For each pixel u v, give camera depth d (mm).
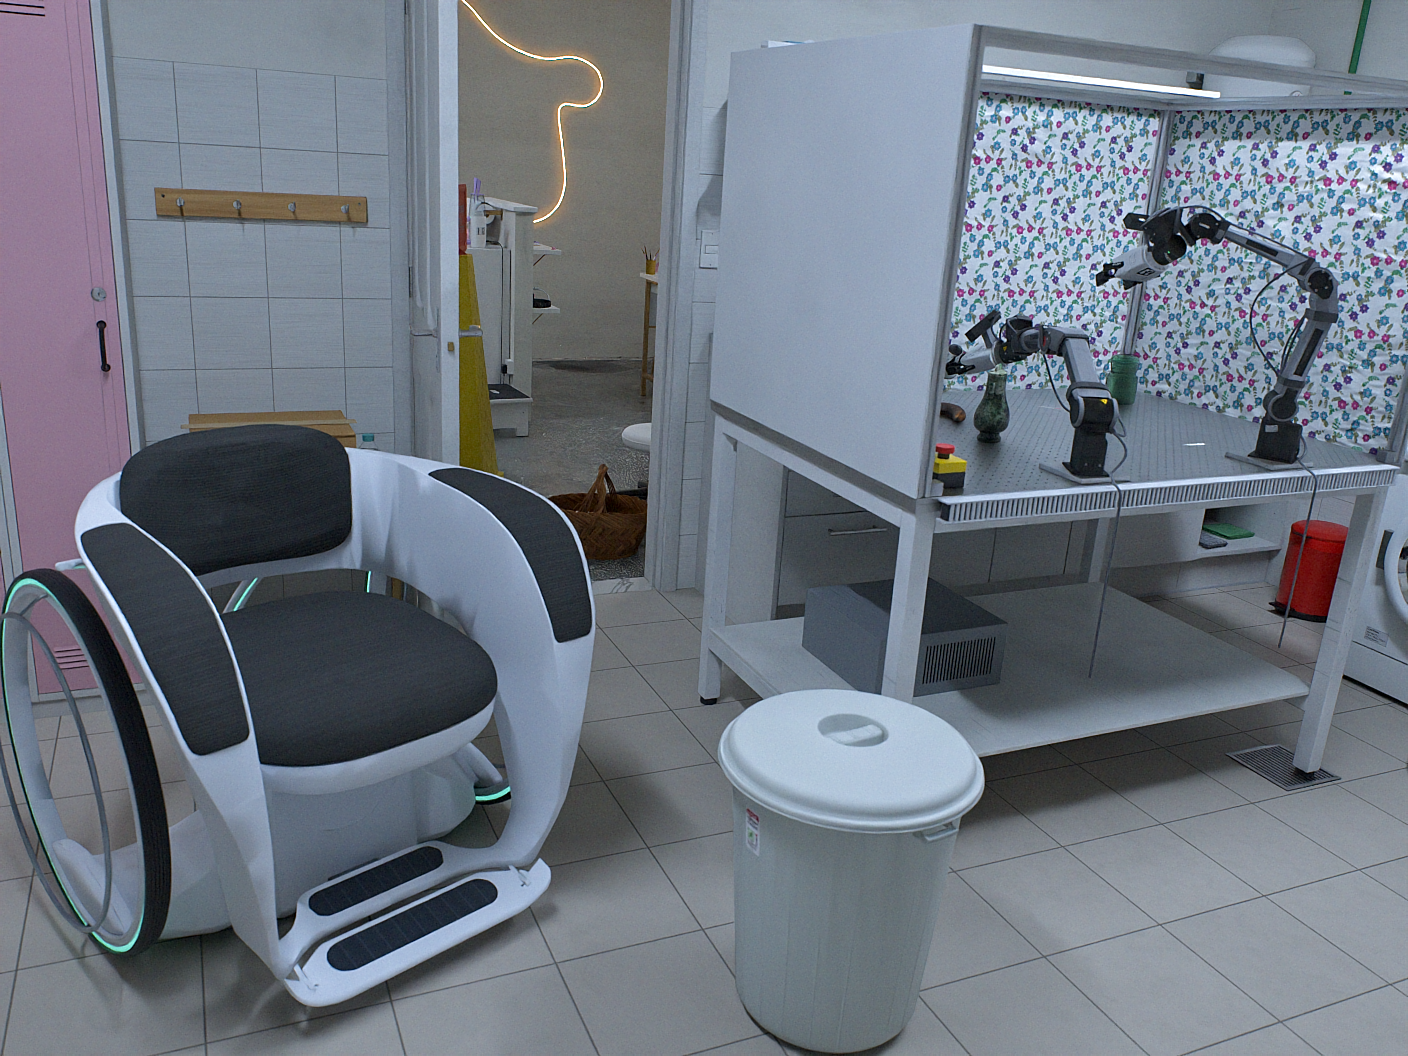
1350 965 2306
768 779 1830
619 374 7991
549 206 8034
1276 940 2368
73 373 2714
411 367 3472
